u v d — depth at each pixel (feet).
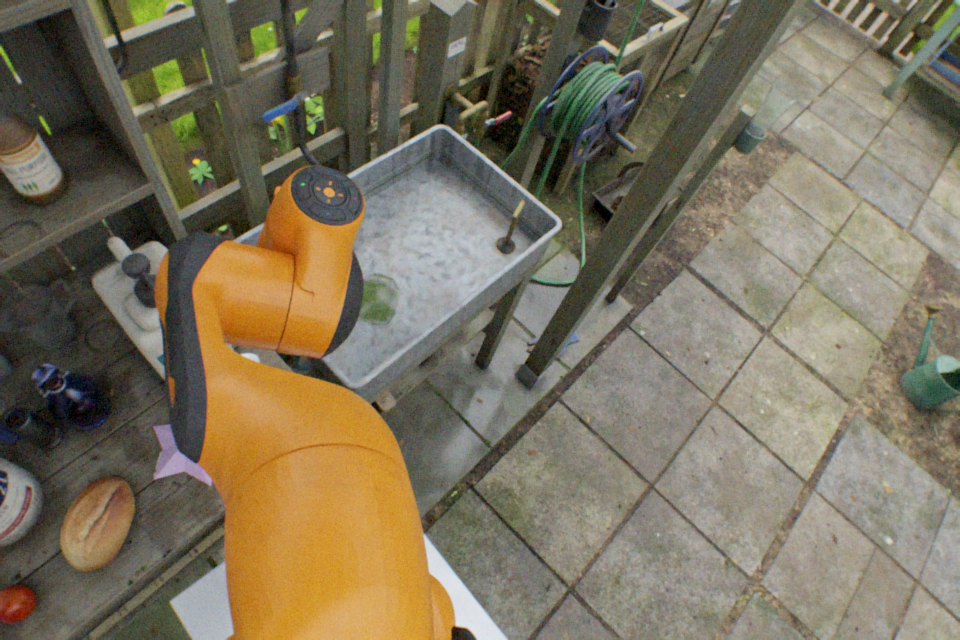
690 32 9.161
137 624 4.869
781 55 11.871
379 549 0.817
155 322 2.600
